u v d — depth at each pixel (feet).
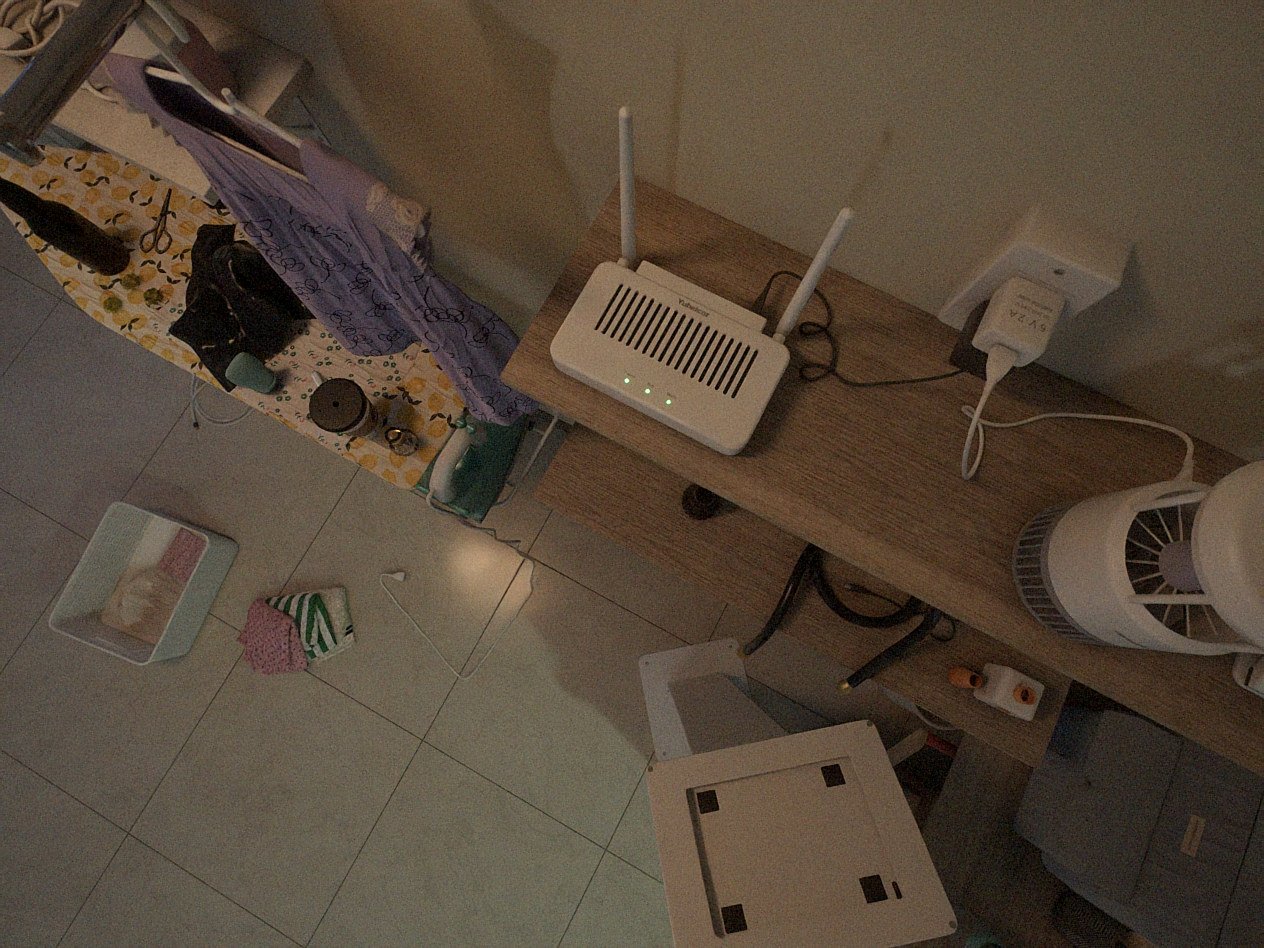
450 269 3.675
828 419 1.806
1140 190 1.219
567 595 6.091
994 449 1.783
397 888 5.588
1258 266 1.240
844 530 1.741
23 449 6.449
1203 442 1.780
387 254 1.598
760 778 2.563
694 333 1.769
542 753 5.803
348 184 1.352
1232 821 2.546
